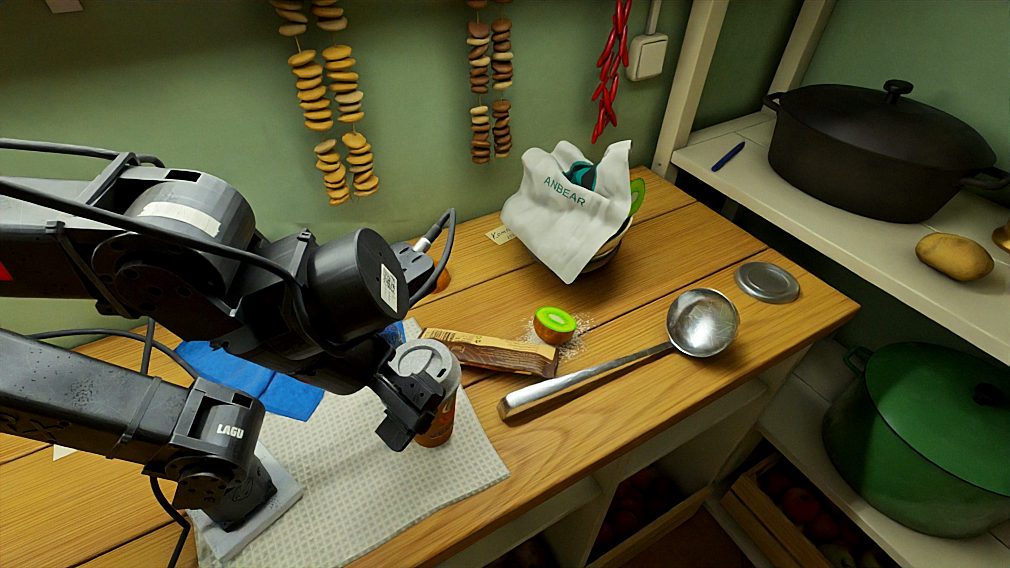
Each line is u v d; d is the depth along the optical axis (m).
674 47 0.827
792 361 0.790
